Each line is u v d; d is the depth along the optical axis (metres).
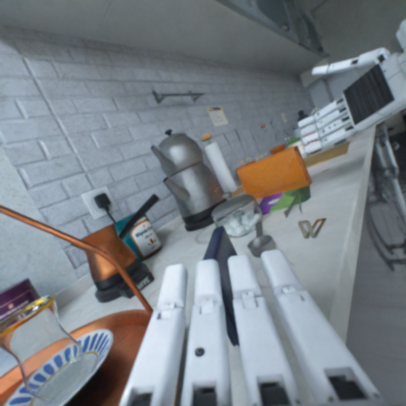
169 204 0.860
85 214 0.637
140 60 0.928
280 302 0.097
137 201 0.765
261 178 0.619
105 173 0.707
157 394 0.067
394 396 0.284
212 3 0.890
